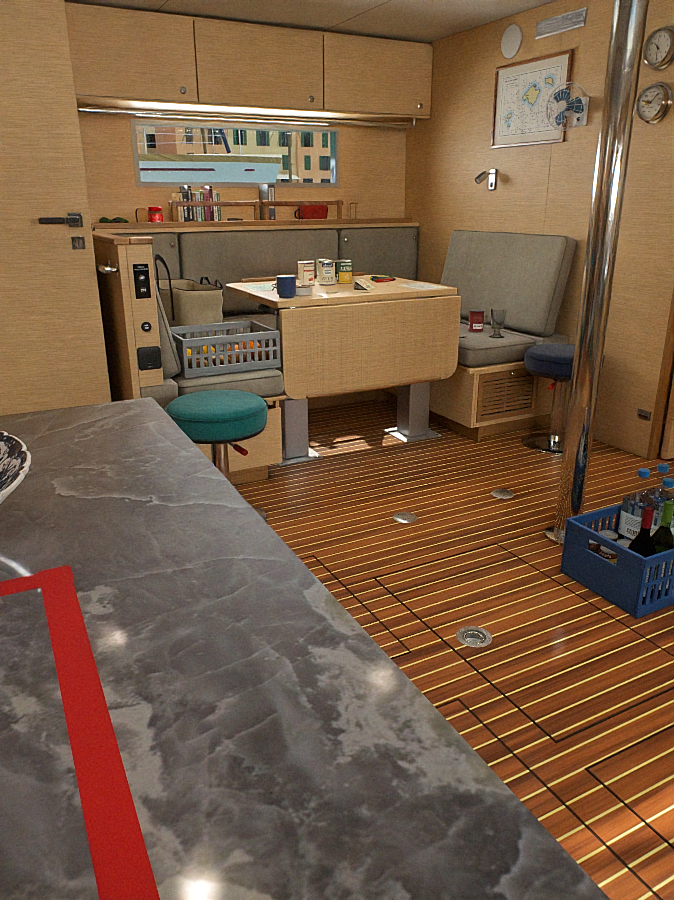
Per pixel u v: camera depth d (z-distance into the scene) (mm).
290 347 2855
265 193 4034
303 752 383
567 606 2032
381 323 3024
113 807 349
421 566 2254
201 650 470
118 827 337
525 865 318
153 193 3901
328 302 2911
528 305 3466
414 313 3089
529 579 2176
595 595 2087
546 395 3524
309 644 476
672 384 3053
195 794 356
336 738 393
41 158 2306
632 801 1375
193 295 2925
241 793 357
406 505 2702
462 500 2746
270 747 387
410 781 364
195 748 386
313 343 2899
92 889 308
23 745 389
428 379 3213
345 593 2102
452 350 3249
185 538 625
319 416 3808
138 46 3343
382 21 3594
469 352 3266
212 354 2685
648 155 2924
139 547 609
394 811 346
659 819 1335
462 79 3875
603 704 1638
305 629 493
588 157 3199
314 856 323
